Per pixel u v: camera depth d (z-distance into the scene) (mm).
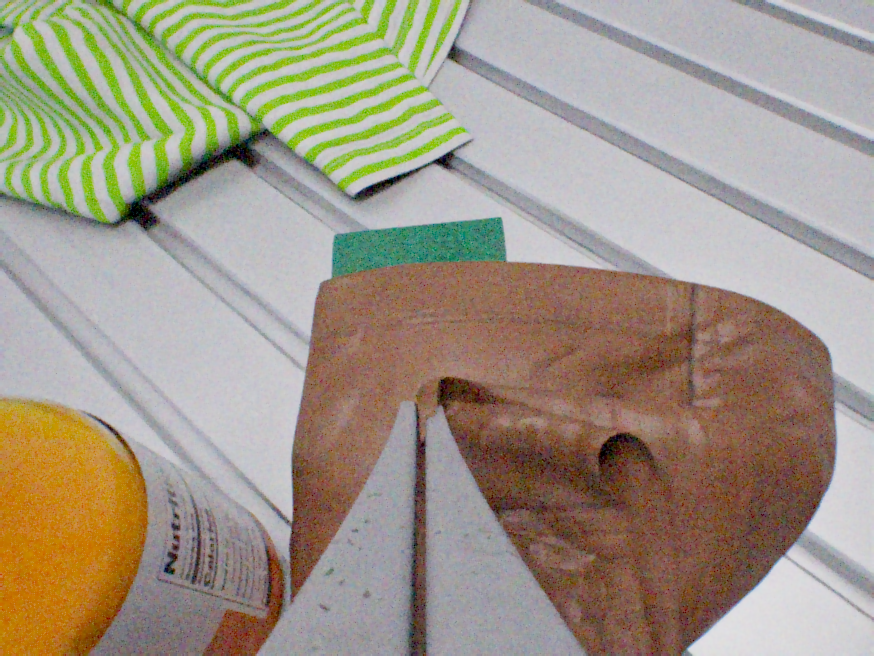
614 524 165
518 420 157
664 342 209
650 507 164
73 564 109
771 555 171
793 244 232
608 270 217
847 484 193
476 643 86
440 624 90
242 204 271
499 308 203
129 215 292
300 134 266
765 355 200
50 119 290
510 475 166
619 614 165
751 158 251
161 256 264
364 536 110
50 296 277
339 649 86
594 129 278
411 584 103
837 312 218
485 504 119
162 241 283
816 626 178
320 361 205
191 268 275
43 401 127
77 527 111
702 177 255
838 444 199
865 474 194
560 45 292
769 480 166
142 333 248
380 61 291
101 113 274
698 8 292
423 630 158
